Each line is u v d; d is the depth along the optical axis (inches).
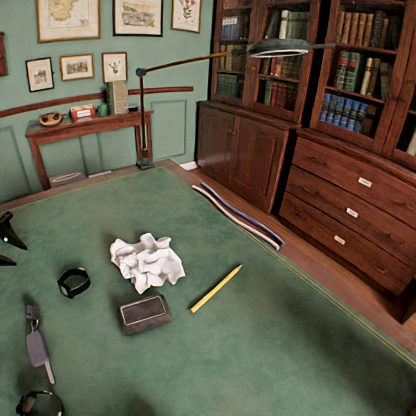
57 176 68.27
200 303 16.46
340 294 17.84
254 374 12.44
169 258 20.09
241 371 12.60
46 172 68.47
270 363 13.06
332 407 10.38
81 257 19.40
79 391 10.35
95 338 13.45
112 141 79.03
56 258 18.88
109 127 64.04
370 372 11.95
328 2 45.75
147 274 17.23
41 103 56.95
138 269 17.39
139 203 27.45
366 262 52.69
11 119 53.33
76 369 11.43
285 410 10.50
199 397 11.14
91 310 15.18
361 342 13.96
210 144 91.85
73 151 71.50
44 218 23.52
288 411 10.44
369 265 52.13
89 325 14.16
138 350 13.24
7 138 54.99
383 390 10.74
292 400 10.98
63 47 52.75
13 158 58.92
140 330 14.07
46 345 12.25
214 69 82.89
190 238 22.89
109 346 13.15
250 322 15.63
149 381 11.65
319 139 54.04
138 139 82.45
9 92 49.27
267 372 12.55
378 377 11.56
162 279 18.15
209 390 11.53
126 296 16.65
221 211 27.19
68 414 9.08
